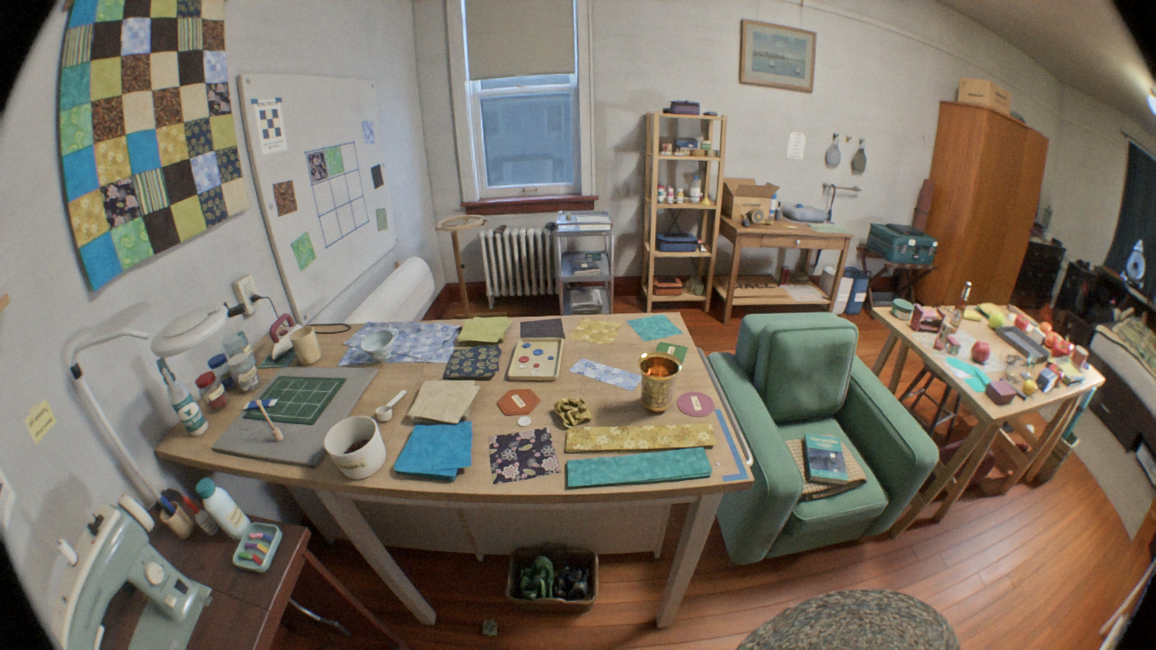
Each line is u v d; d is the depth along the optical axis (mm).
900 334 1296
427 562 1308
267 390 856
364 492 652
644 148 2734
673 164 2794
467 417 806
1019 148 1977
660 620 1055
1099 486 976
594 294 2836
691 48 2362
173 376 646
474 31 2282
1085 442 1288
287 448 693
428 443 723
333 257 1565
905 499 1017
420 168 2614
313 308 1421
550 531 1216
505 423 801
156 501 590
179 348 506
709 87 2502
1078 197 2316
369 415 815
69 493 337
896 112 2493
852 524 1091
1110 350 1333
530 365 976
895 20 2091
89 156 395
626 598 1199
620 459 700
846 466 1080
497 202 2856
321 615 858
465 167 2750
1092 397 1488
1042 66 1926
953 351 1149
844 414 1338
